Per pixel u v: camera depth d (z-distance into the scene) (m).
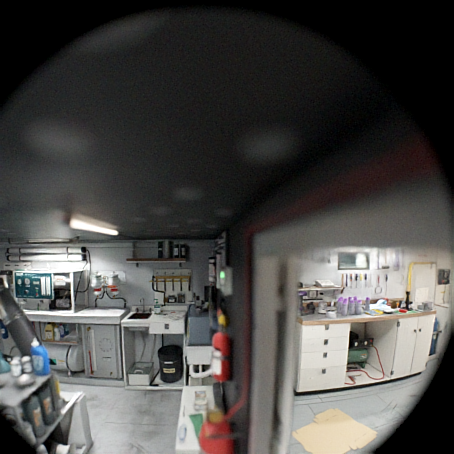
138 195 0.626
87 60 0.160
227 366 1.348
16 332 1.351
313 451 1.561
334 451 1.517
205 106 0.238
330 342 2.282
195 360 2.089
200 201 0.710
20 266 2.841
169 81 0.196
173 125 0.276
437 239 0.170
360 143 0.249
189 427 1.515
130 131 0.287
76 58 0.155
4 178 0.415
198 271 2.907
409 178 0.199
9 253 2.773
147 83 0.198
